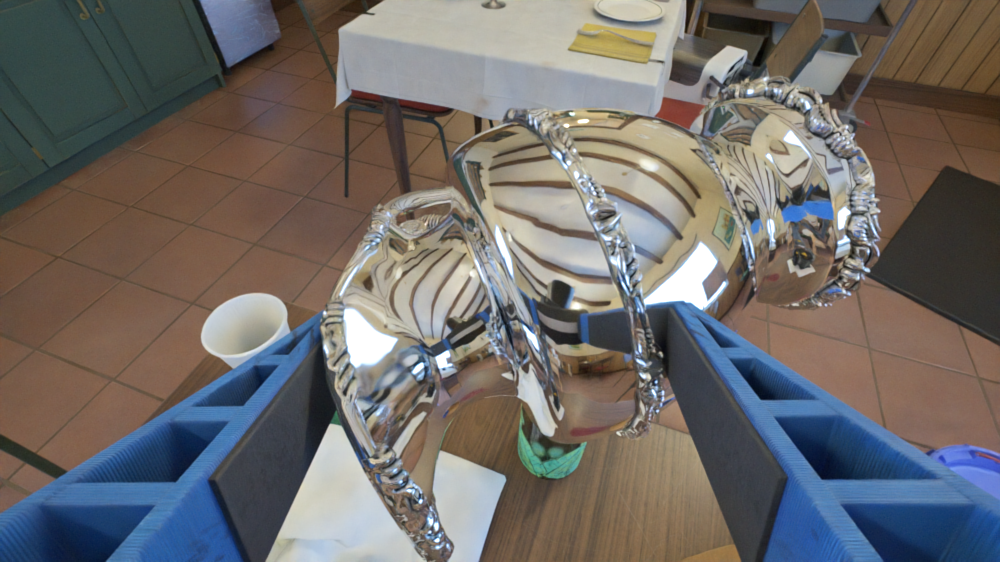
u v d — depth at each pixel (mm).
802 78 2276
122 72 2022
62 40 1797
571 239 91
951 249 1761
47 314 1494
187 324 1480
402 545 414
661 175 99
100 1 1846
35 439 1223
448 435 485
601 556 414
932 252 1747
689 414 84
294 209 1866
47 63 1772
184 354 1406
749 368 76
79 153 1993
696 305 97
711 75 1768
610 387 97
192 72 2320
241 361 455
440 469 435
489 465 466
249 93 2498
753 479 60
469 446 478
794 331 1513
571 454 410
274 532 69
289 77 2633
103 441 1223
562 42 1176
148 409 1285
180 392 511
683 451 479
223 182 1975
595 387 96
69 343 1423
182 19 2208
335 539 397
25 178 1799
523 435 422
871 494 50
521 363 105
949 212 1910
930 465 53
